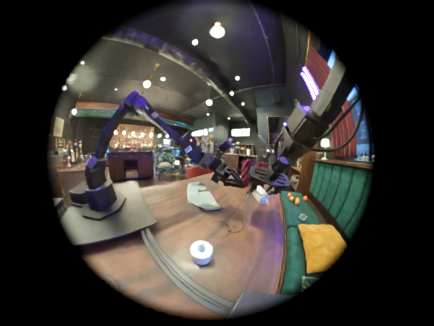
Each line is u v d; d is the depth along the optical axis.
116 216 0.096
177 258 0.080
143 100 0.147
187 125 6.235
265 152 0.257
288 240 0.193
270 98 1.776
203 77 1.577
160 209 0.250
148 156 2.084
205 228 0.197
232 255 0.097
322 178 0.342
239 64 1.169
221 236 0.165
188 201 0.346
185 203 0.329
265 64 0.886
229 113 4.732
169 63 1.078
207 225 0.211
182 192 0.430
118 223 0.081
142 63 0.719
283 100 1.498
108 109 1.546
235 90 2.438
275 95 1.436
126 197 0.201
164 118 4.598
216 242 0.143
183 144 0.272
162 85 1.979
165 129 0.230
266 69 1.039
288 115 1.509
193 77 1.841
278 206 0.264
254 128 5.200
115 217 0.091
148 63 0.816
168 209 0.264
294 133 0.080
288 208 0.485
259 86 1.779
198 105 3.743
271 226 0.166
